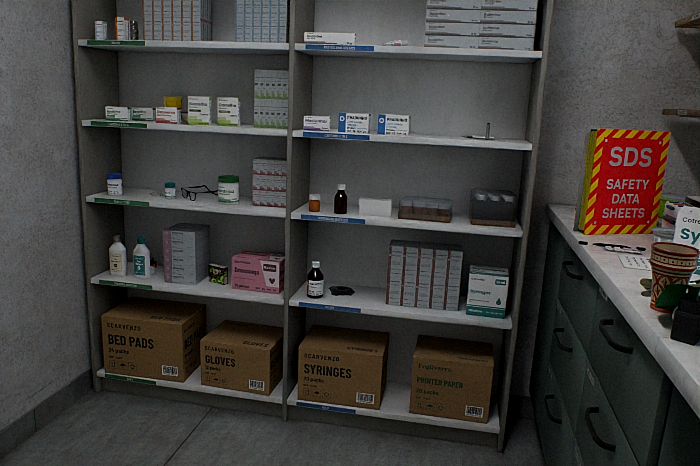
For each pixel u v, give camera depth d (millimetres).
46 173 2122
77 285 2360
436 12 1939
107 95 2371
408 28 2174
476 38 1928
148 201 2238
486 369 2144
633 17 2040
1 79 1868
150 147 2475
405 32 2179
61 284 2259
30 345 2111
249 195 2436
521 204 2111
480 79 2164
